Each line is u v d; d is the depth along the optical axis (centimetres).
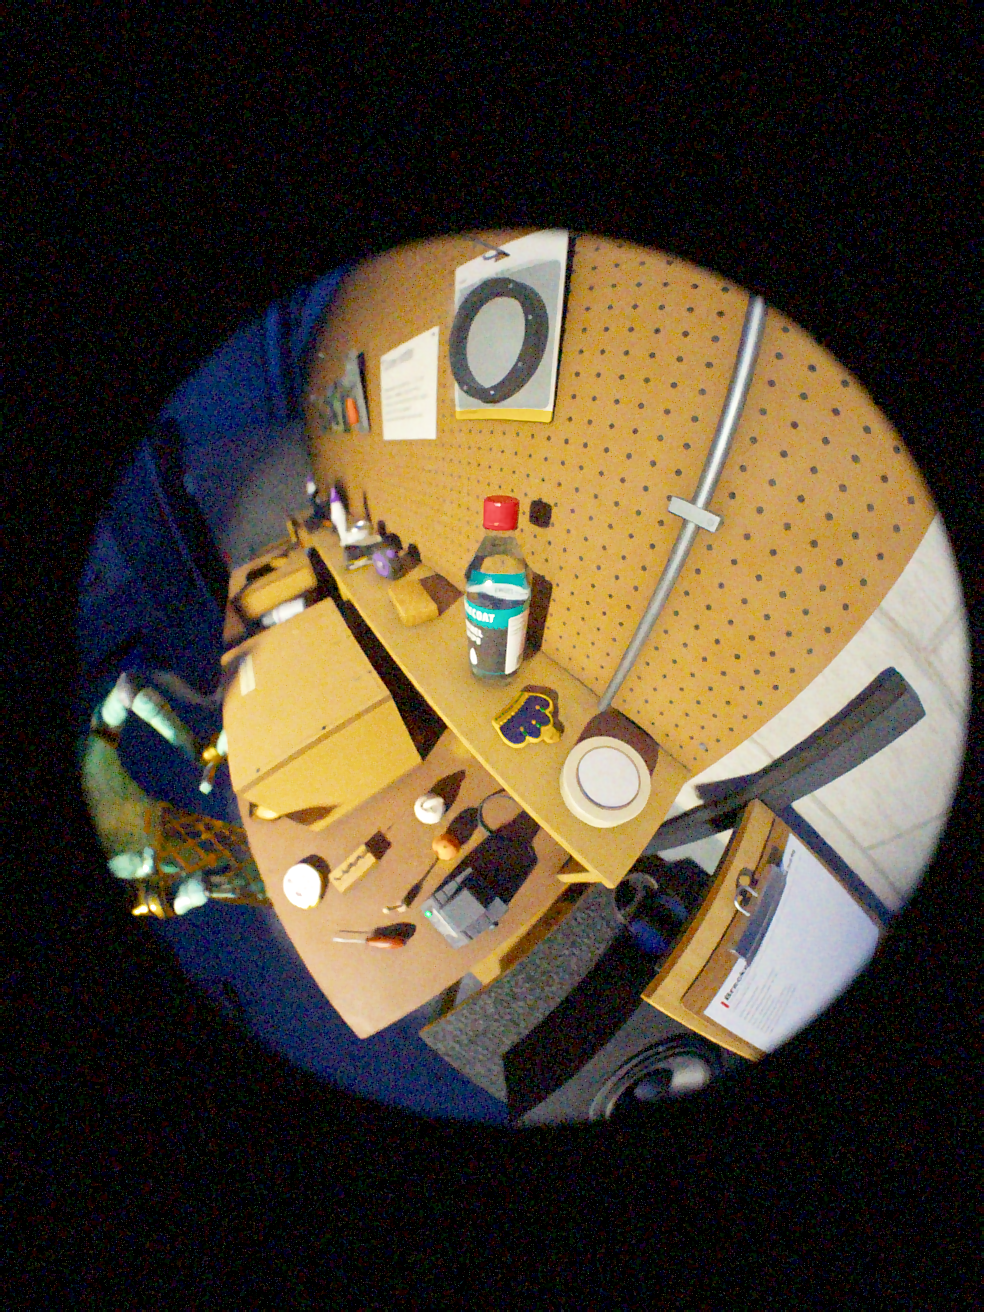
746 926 13.9
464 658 42.4
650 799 30.3
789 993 8.2
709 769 33.0
